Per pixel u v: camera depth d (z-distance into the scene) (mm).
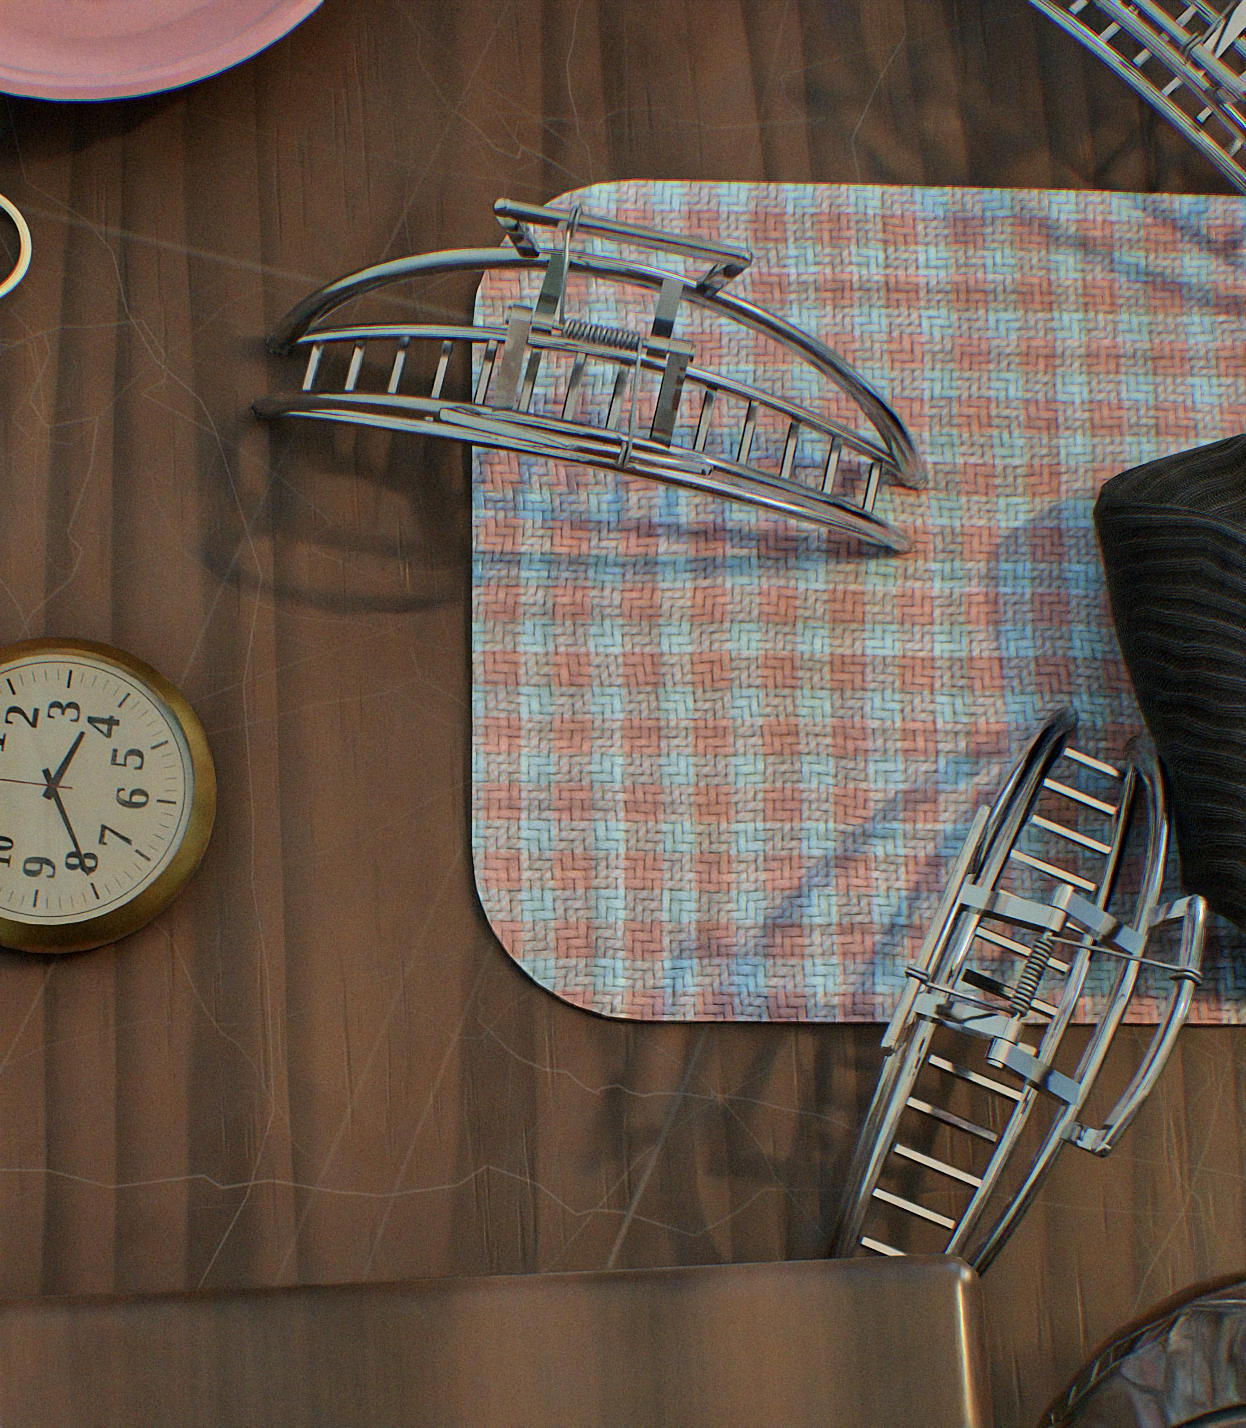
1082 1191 533
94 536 554
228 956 539
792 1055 537
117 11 567
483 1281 425
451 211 567
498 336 544
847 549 553
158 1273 528
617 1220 531
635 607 550
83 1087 534
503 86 572
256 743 547
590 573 551
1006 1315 528
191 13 566
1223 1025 538
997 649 550
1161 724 522
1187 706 518
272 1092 534
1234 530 525
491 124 570
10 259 564
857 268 564
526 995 538
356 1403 420
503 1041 537
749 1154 533
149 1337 421
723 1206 531
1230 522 526
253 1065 535
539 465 555
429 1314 422
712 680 548
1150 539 525
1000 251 565
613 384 559
